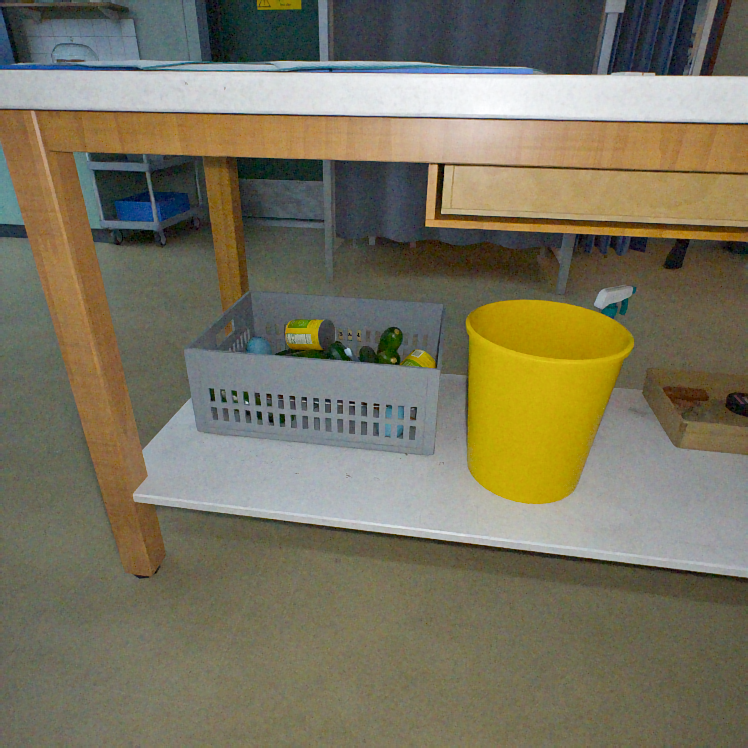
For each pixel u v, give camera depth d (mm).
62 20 3501
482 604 1003
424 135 604
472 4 2201
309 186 3955
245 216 4138
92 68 642
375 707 831
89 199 3235
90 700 835
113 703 831
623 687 865
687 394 1216
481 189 679
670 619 980
